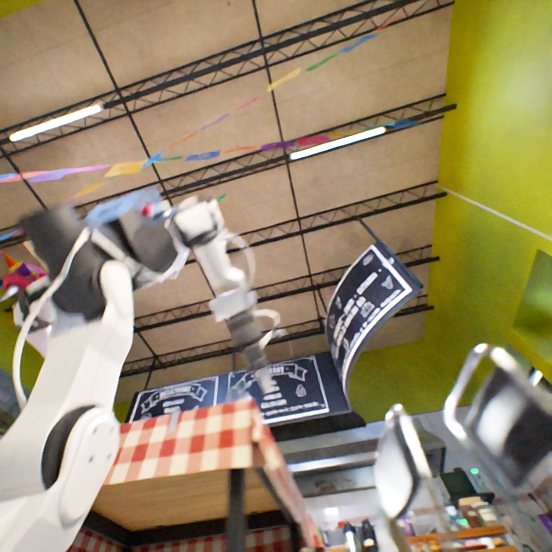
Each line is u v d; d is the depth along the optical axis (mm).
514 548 1727
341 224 4337
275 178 3901
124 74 3177
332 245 4540
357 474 4293
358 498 4062
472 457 4091
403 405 4940
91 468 436
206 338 5620
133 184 3865
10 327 4727
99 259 656
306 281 4925
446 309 4668
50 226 577
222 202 4061
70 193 3898
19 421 477
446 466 4088
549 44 2157
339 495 4150
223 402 4165
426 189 4080
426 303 5338
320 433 4622
